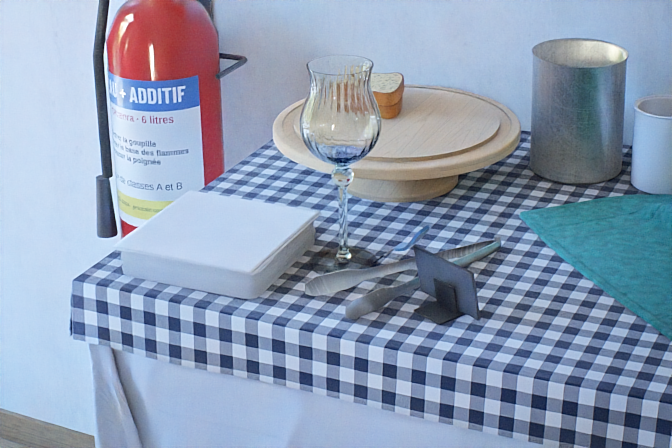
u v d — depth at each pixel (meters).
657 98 1.631
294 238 1.484
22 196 2.340
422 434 1.322
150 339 1.448
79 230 2.299
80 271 2.328
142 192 1.968
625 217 1.537
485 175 1.689
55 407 2.471
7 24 2.233
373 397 1.327
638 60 1.724
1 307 2.455
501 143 1.587
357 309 1.354
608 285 1.384
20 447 2.526
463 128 1.632
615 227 1.514
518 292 1.393
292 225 1.501
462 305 1.346
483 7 1.811
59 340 2.408
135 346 1.462
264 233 1.485
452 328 1.331
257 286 1.415
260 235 1.481
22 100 2.270
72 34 2.172
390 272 1.444
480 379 1.262
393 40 1.895
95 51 1.947
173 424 1.476
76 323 1.494
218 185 1.706
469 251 1.483
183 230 1.504
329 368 1.345
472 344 1.299
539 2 1.769
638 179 1.611
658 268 1.411
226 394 1.431
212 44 1.929
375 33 1.905
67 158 2.261
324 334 1.339
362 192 1.642
